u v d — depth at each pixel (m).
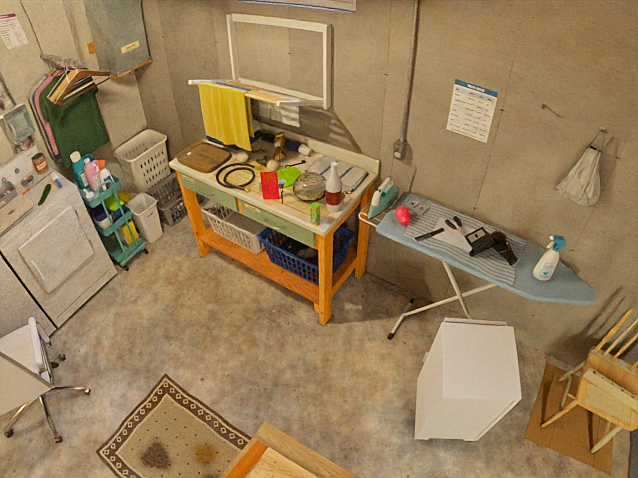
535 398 2.199
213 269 3.018
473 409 1.689
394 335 2.604
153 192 3.385
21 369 1.550
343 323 2.678
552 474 1.822
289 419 2.191
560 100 1.494
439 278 2.616
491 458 1.948
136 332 2.590
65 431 1.998
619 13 1.144
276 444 1.428
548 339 2.353
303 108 2.383
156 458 1.951
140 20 2.568
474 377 1.647
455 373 1.668
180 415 2.170
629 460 1.831
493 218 2.095
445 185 2.154
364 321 2.688
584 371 1.840
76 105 2.428
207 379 2.365
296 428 2.151
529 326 2.392
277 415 2.208
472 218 2.082
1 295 2.015
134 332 2.589
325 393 2.314
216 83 2.251
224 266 3.040
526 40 1.424
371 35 1.837
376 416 2.200
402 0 1.627
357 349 2.534
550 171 1.729
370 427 2.150
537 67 1.470
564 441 1.954
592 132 1.480
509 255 1.817
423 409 1.955
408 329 2.634
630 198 1.523
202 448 2.025
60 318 2.523
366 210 2.496
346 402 2.270
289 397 2.294
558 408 2.120
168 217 3.254
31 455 1.867
